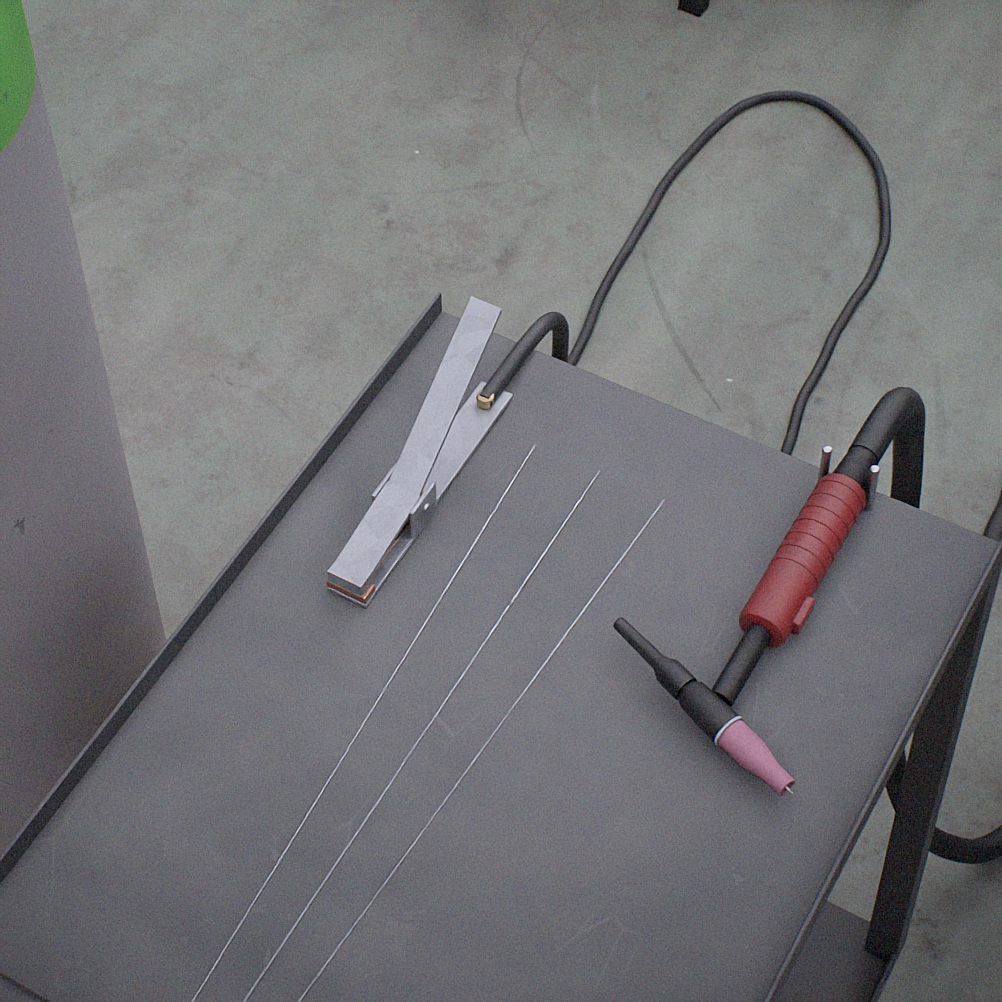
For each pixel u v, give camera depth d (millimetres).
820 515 1355
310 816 1269
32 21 2735
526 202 2502
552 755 1289
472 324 1387
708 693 1283
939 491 2219
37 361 1352
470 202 2505
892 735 1289
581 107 2599
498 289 2418
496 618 1352
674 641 1336
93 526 1493
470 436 1437
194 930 1227
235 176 2546
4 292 1294
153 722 1314
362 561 1355
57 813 1277
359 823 1265
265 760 1294
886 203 2464
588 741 1294
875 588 1356
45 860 1258
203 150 2576
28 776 1621
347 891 1238
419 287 2424
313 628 1352
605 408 1455
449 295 2415
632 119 2583
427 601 1362
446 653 1337
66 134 2602
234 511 2236
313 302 2416
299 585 1373
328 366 2355
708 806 1264
